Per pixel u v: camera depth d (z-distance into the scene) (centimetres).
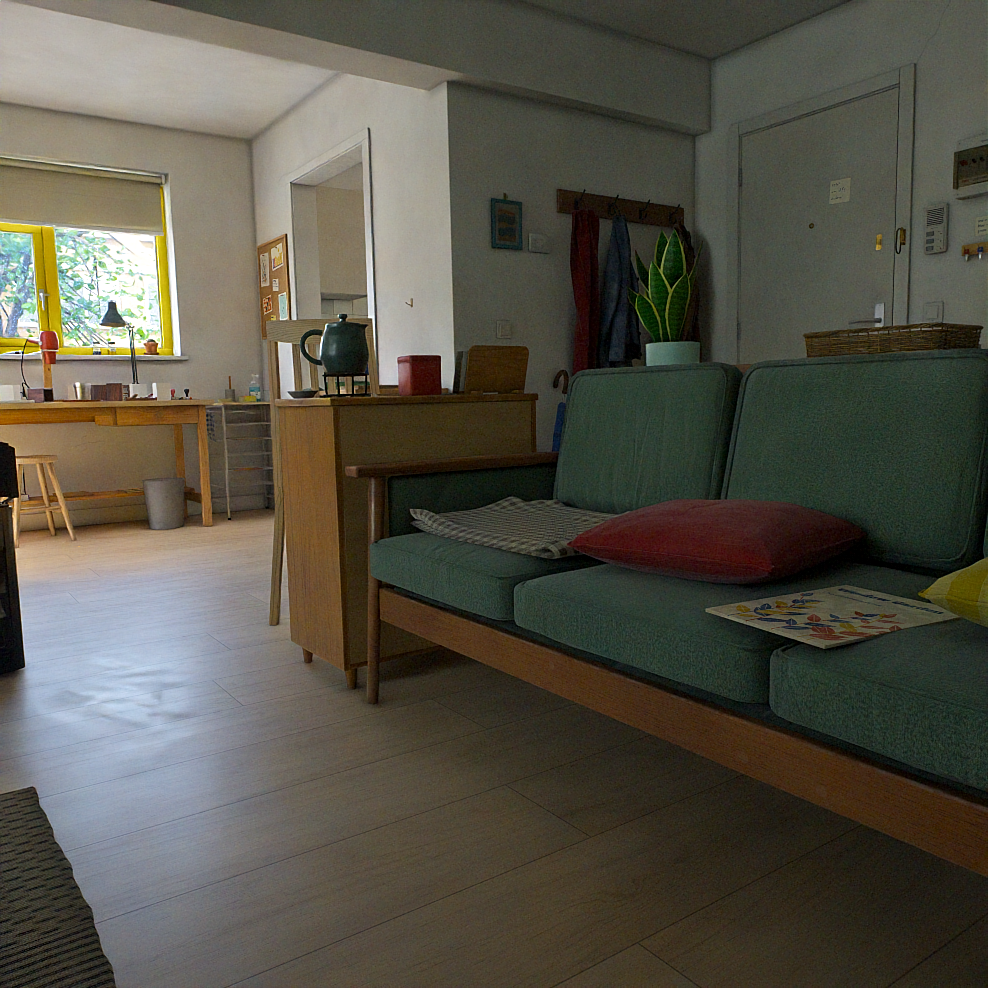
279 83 471.8
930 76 362.0
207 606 311.2
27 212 508.8
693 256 448.1
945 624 110.3
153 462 552.9
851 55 389.9
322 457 213.4
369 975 109.3
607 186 433.9
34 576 374.3
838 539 146.4
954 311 361.8
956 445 143.6
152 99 491.9
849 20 389.3
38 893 128.5
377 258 441.7
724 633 116.7
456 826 146.9
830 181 403.6
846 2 389.3
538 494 230.7
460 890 127.8
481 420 231.1
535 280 412.6
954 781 96.7
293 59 348.9
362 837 143.9
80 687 224.5
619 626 130.0
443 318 394.5
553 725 191.0
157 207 550.1
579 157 422.2
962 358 147.2
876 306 389.4
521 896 125.9
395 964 111.4
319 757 176.7
